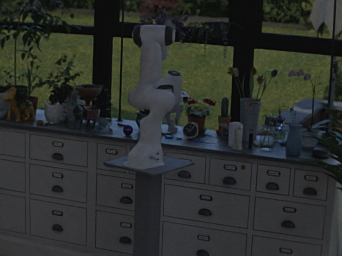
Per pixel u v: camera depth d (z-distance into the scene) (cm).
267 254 468.1
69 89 522.4
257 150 467.9
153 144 436.6
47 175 512.2
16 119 517.7
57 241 518.2
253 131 488.5
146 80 429.7
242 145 478.7
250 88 495.4
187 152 475.0
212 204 475.1
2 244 531.3
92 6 2747.2
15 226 528.2
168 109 431.5
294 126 453.4
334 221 457.9
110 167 495.0
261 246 468.6
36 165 513.9
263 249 468.5
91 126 513.3
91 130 502.0
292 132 454.7
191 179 477.1
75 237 512.8
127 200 492.4
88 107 503.2
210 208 476.0
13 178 522.1
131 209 494.8
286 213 459.7
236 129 465.9
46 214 517.7
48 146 508.2
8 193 525.5
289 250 462.8
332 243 461.5
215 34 494.2
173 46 1856.3
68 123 519.4
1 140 520.4
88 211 505.9
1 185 526.5
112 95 1199.7
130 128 490.1
